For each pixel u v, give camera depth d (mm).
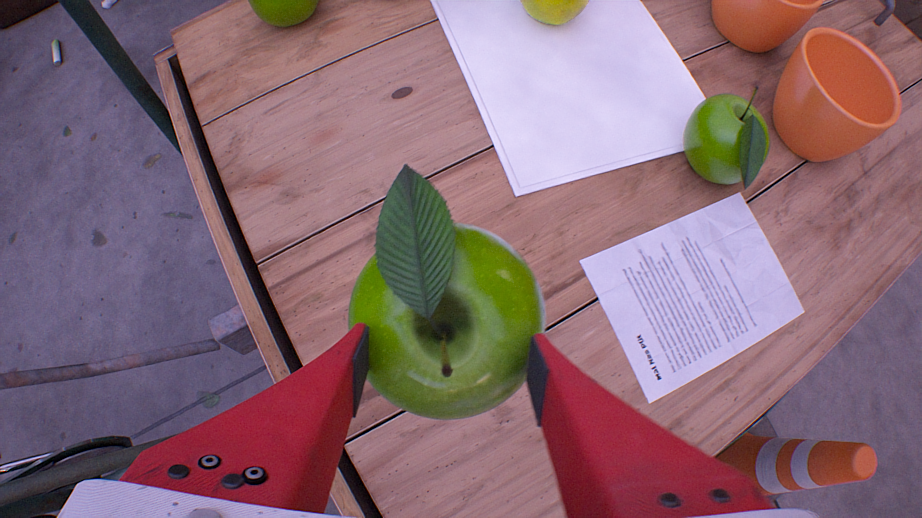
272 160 457
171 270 1232
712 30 533
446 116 477
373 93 484
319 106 478
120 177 1321
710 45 524
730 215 450
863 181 473
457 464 374
